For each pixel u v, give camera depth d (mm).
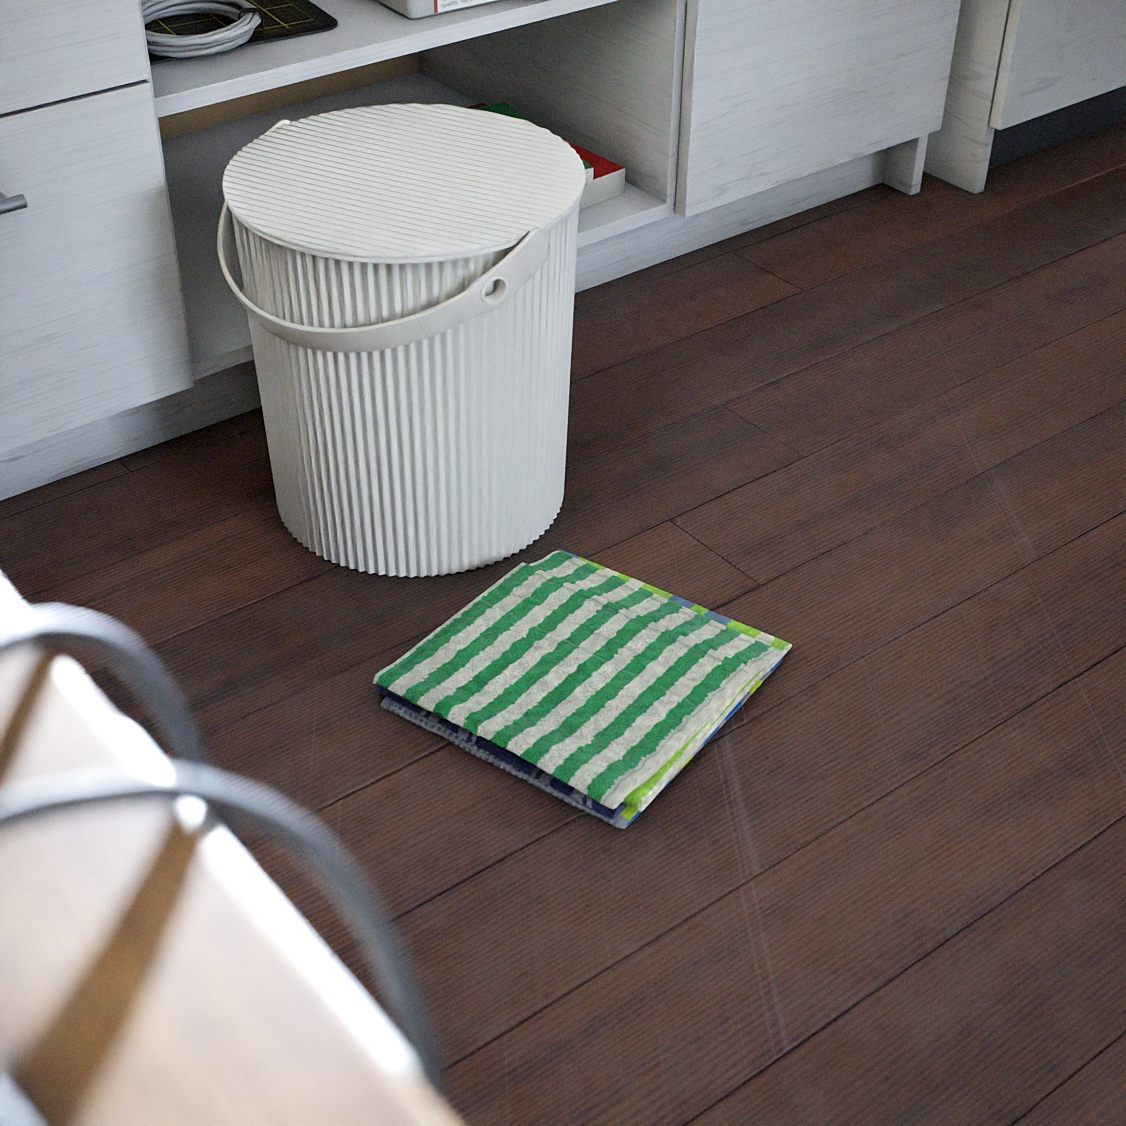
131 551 1546
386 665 1422
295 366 1413
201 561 1535
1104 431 1730
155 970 242
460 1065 1102
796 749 1345
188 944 245
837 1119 1072
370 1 1662
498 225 1346
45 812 254
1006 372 1823
